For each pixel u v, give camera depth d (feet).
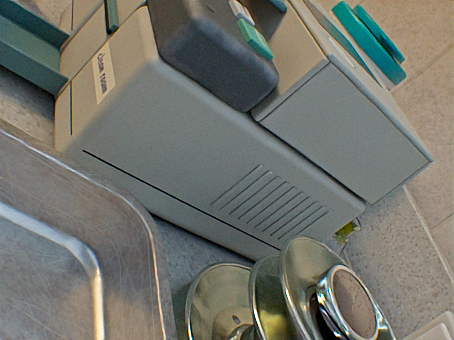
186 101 0.968
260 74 0.964
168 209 1.164
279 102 1.020
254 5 1.197
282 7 1.095
